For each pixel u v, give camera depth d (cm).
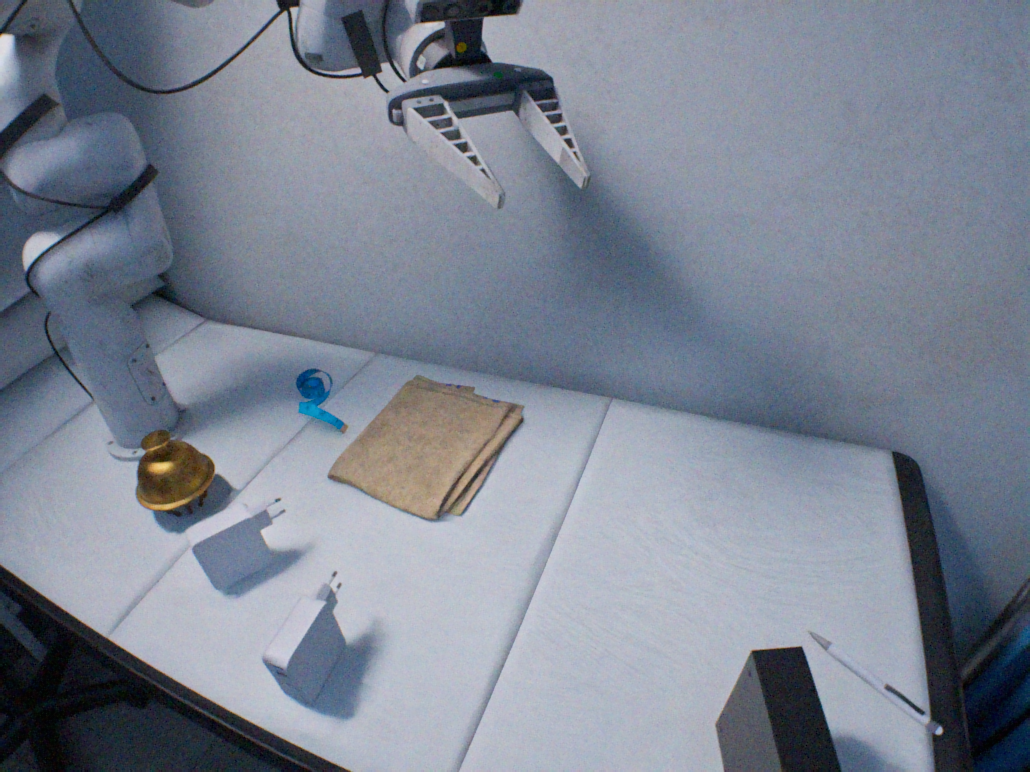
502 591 56.4
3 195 90.2
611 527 62.9
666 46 57.3
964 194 54.7
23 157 51.0
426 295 85.9
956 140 52.3
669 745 43.6
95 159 55.2
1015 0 43.4
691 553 59.7
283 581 56.9
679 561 58.9
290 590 56.1
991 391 65.0
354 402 81.6
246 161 83.0
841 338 68.5
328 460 71.9
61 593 53.6
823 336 69.2
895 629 50.7
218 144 82.9
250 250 92.8
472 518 64.2
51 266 56.0
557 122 45.8
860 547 59.2
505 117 67.3
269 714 45.3
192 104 80.2
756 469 69.6
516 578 57.6
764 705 34.4
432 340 90.4
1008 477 70.1
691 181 64.5
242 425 77.5
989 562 78.6
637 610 54.3
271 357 91.5
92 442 74.2
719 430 75.7
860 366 69.6
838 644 50.1
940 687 45.4
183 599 54.4
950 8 46.0
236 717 45.2
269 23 46.9
